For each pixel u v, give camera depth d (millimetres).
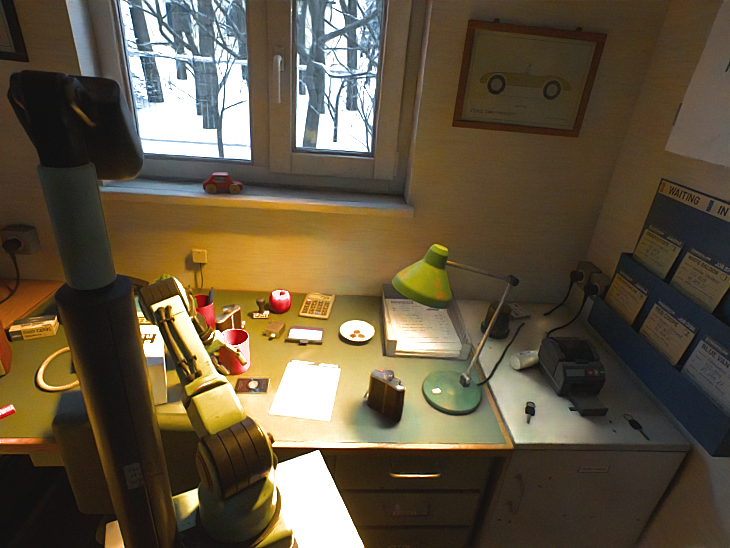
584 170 1429
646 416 1122
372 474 1026
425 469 1030
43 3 1136
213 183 1365
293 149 1443
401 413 1025
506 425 1058
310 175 1488
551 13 1217
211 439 504
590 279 1477
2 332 1059
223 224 1437
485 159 1393
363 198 1465
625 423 1092
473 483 1064
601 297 1374
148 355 992
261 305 1356
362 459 1001
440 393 1106
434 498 1080
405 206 1424
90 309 312
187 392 544
